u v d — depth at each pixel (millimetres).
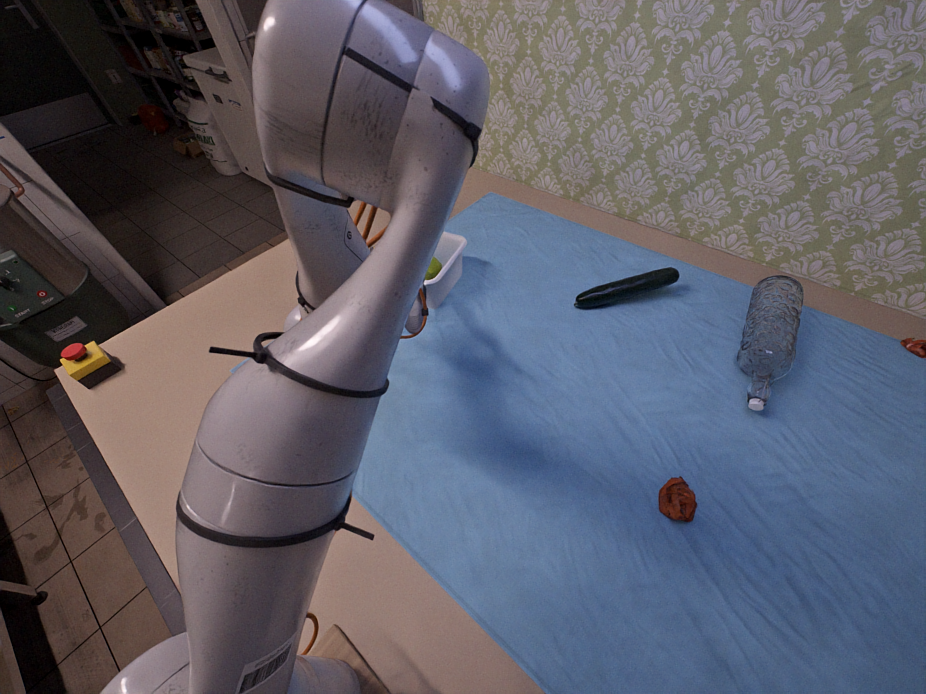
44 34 3761
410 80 171
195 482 201
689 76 843
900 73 656
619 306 915
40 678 1208
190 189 3252
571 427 723
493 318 915
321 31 162
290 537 206
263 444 192
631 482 652
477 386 795
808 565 561
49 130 4060
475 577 577
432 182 186
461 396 782
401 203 194
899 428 683
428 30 181
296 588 226
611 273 991
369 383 211
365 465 701
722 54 786
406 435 734
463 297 968
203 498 198
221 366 874
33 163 1630
